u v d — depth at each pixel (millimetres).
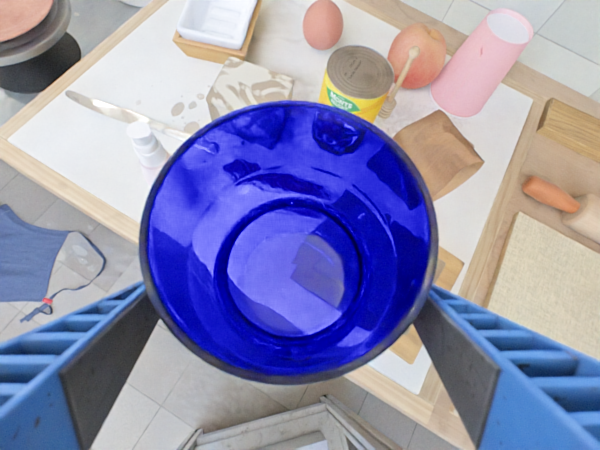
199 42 423
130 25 469
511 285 421
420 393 345
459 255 402
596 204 431
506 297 415
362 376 344
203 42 425
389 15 585
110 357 74
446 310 83
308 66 478
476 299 422
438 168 420
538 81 570
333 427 982
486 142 467
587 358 63
